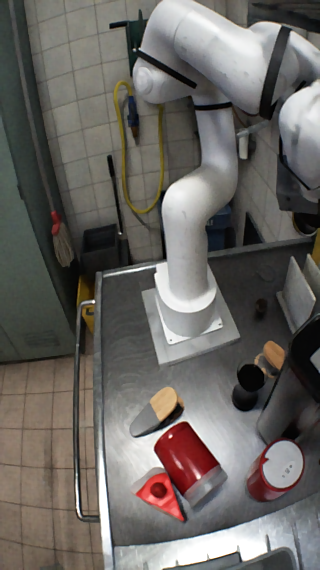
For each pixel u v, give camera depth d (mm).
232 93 258
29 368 1647
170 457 403
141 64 324
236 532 363
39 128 1173
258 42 216
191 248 485
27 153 1027
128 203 1616
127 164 1494
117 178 1539
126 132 1373
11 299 1305
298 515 358
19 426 1392
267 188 1101
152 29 273
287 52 216
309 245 784
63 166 1427
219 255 772
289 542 329
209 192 455
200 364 583
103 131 1346
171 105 1308
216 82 269
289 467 324
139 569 333
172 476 396
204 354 597
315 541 315
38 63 1019
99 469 449
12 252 1134
